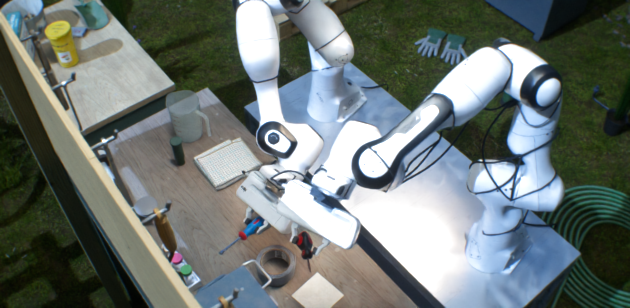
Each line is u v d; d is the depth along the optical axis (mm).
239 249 1814
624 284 2702
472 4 4052
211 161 2009
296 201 1430
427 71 3619
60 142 1463
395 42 3792
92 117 2163
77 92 2247
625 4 4101
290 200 1431
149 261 1050
